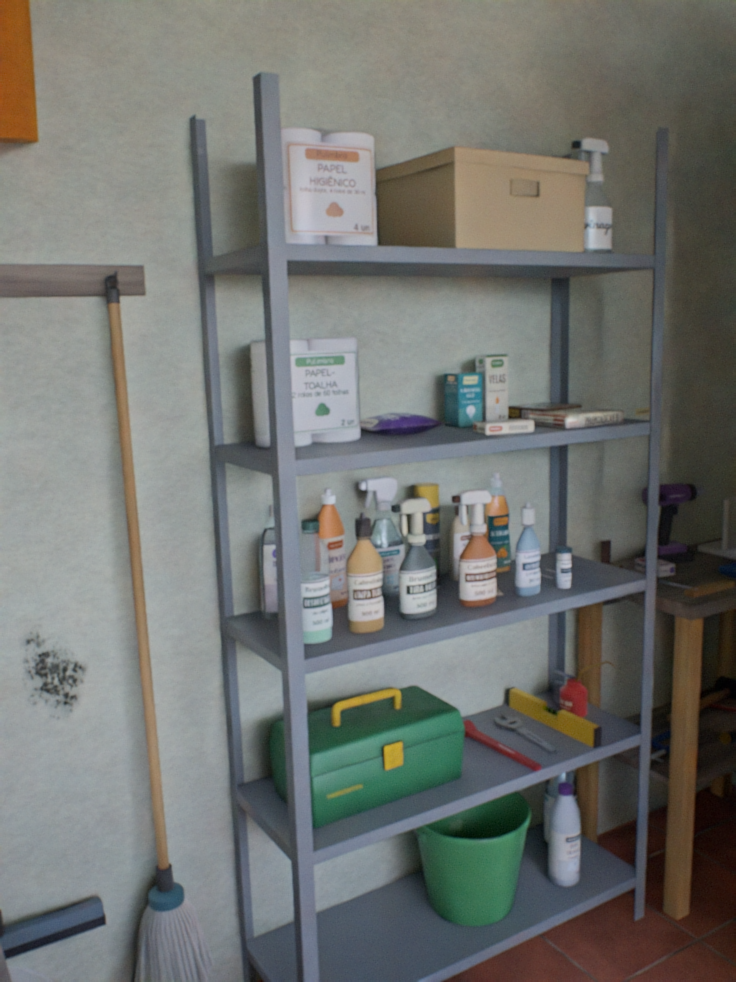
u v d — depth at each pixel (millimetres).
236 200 1725
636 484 2425
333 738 1752
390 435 1827
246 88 1703
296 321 1828
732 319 2538
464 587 1841
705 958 2032
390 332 1949
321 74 1779
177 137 1648
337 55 1791
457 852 1931
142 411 1688
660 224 1876
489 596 1855
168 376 1704
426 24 1886
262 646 1655
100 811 1757
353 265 1596
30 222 1537
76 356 1610
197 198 1661
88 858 1757
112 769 1758
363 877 2126
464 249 1627
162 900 1737
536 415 1918
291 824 1630
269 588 1779
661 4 2228
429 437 1780
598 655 2341
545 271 1909
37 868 1706
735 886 2292
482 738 2056
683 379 2465
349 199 1568
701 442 2542
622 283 2292
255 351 1661
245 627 1761
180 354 1711
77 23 1530
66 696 1687
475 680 2222
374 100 1848
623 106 2209
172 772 1826
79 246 1585
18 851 1682
